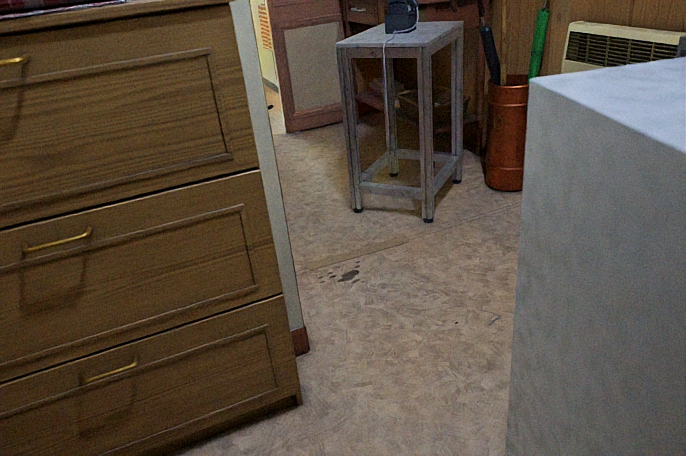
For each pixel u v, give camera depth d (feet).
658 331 1.857
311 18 10.397
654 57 5.584
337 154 9.887
